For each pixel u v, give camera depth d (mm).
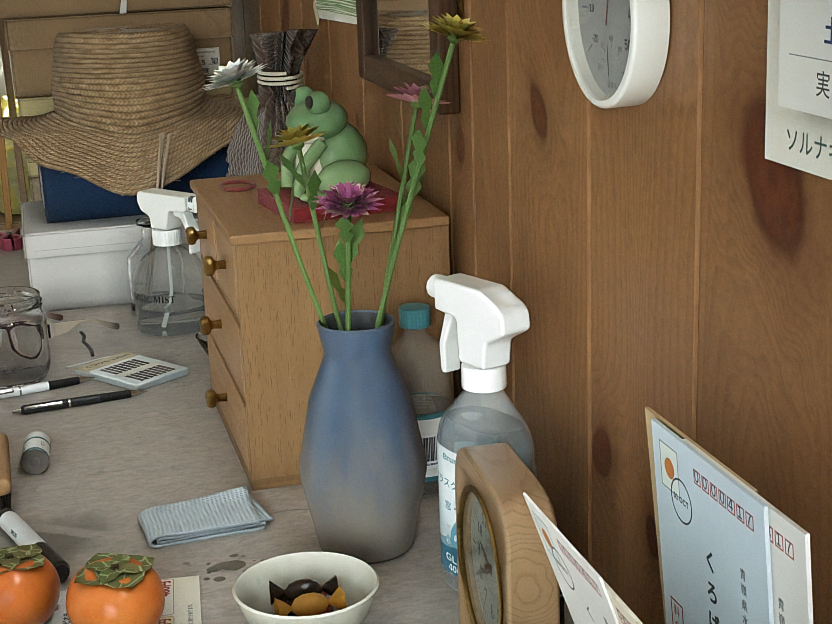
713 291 821
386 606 1087
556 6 1008
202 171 1971
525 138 1100
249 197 1395
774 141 729
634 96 867
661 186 873
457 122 1267
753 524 662
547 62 1037
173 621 1074
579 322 1031
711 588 724
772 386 765
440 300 1067
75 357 1712
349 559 1071
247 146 1720
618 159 932
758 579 668
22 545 1093
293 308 1273
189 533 1205
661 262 885
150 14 2162
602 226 970
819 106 660
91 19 2140
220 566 1160
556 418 1100
